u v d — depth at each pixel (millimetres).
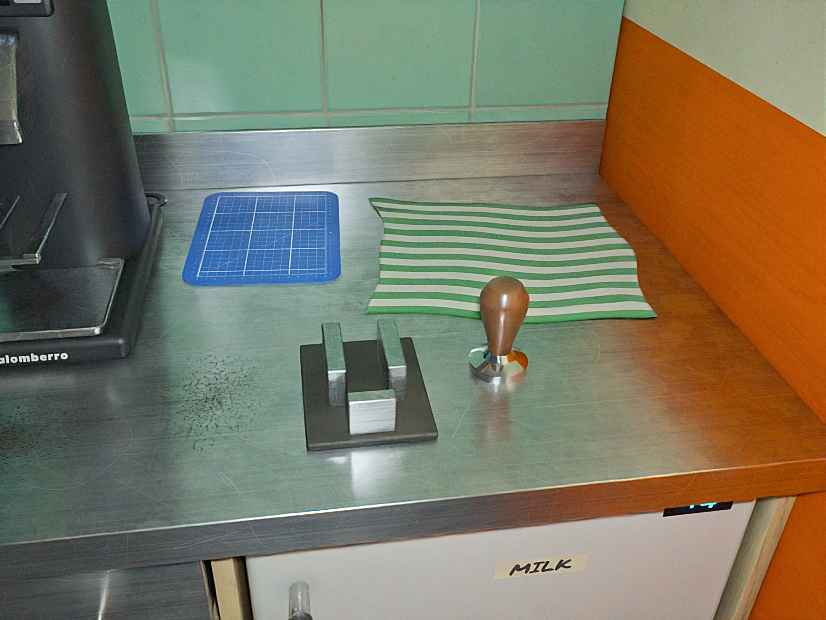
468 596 759
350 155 1082
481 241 965
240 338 779
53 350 720
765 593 809
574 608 798
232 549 597
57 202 764
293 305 832
